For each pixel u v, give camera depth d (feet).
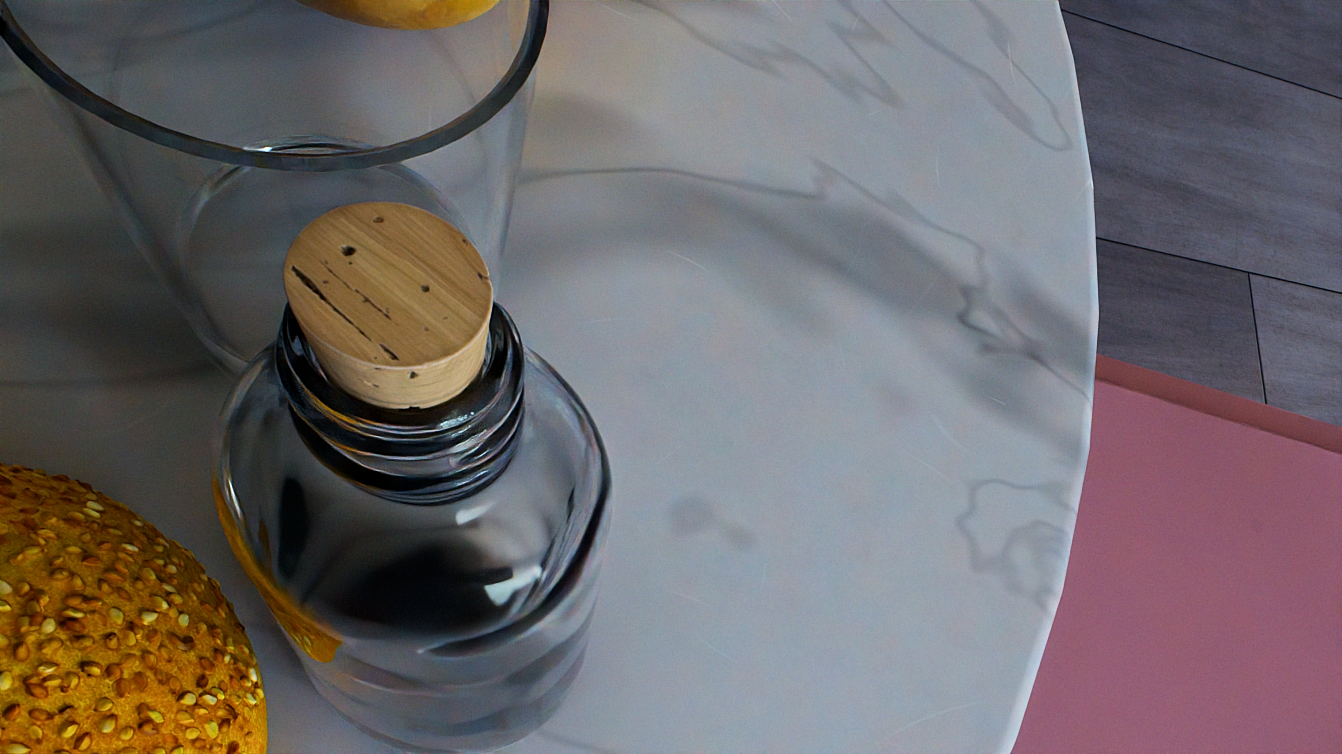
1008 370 0.776
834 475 0.702
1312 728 1.981
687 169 0.712
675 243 0.696
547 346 0.647
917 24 0.818
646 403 0.663
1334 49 4.915
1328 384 4.390
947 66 0.820
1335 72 4.879
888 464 0.719
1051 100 0.853
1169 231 4.243
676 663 0.632
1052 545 0.755
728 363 0.691
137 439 0.550
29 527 0.439
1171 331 4.124
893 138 0.784
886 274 0.754
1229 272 4.319
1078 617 1.838
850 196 0.757
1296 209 4.561
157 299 0.569
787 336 0.712
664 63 0.724
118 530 0.468
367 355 0.287
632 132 0.702
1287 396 4.284
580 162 0.683
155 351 0.563
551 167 0.675
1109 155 4.212
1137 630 1.879
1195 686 1.900
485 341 0.314
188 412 0.563
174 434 0.558
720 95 0.735
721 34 0.747
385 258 0.295
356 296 0.290
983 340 0.773
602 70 0.704
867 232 0.756
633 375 0.664
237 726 0.484
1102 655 1.839
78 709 0.426
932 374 0.749
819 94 0.767
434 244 0.301
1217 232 4.345
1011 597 0.732
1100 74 4.296
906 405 0.735
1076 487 0.777
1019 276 0.800
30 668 0.417
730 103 0.737
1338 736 2.000
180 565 0.489
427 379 0.300
